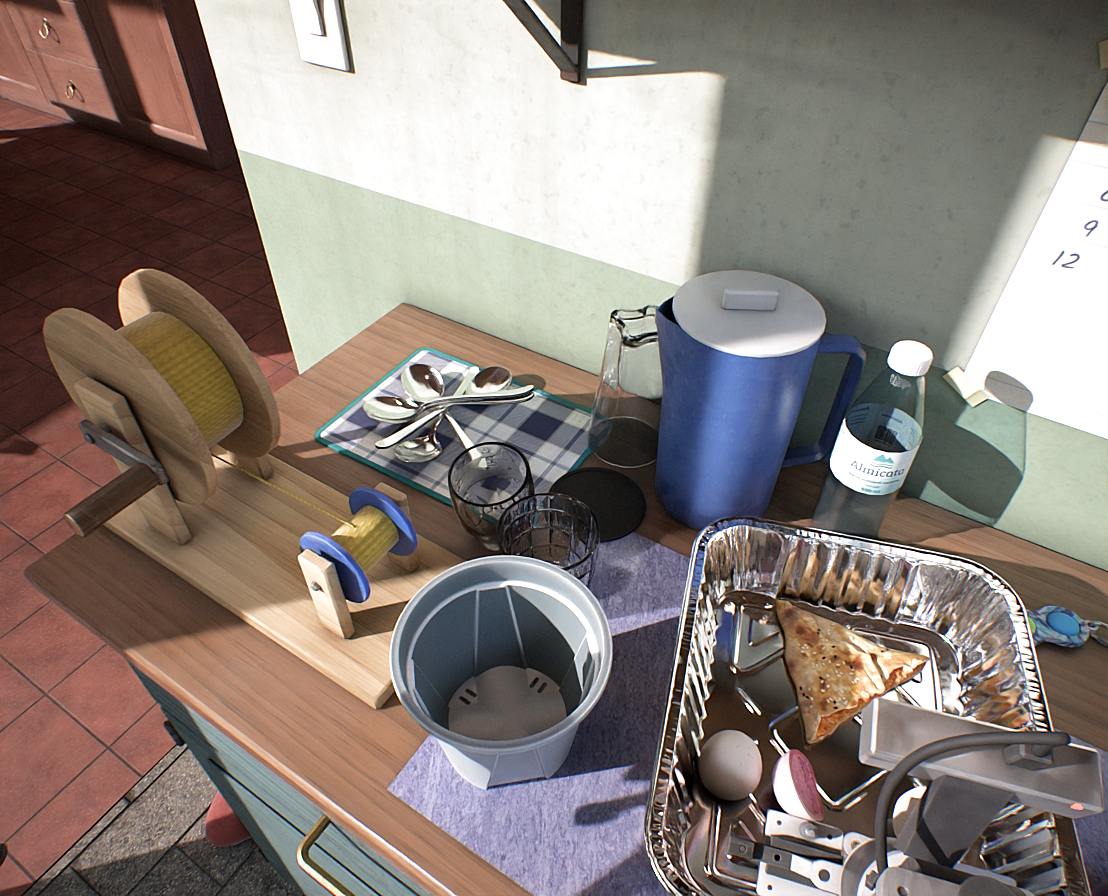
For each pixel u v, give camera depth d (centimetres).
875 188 62.5
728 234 72.2
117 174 326.0
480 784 54.8
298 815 73.2
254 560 69.1
